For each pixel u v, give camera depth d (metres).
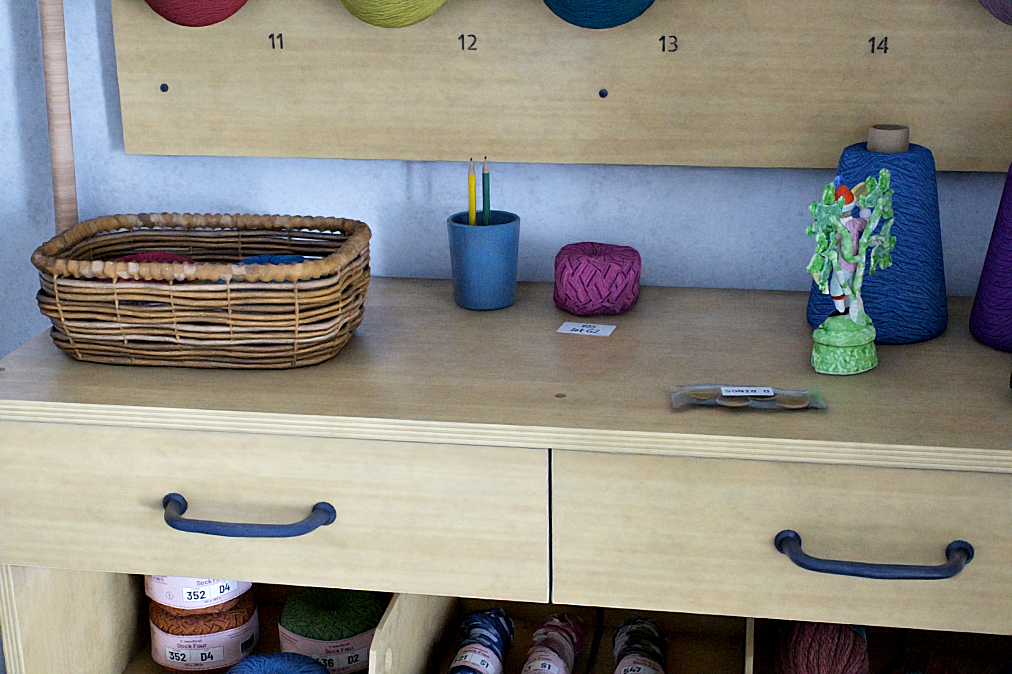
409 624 1.373
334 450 1.160
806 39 1.357
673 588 1.147
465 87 1.425
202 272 1.207
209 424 1.160
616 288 1.371
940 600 1.112
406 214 1.507
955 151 1.366
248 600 1.514
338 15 1.425
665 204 1.458
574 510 1.140
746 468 1.105
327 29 1.431
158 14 1.455
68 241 1.315
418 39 1.419
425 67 1.426
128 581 1.516
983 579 1.101
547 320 1.374
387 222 1.514
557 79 1.408
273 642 1.563
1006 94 1.342
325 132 1.464
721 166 1.407
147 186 1.546
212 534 1.152
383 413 1.144
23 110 1.543
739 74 1.377
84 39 1.508
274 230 1.387
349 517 1.176
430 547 1.172
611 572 1.152
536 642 1.482
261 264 1.300
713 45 1.373
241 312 1.259
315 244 1.377
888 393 1.173
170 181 1.540
